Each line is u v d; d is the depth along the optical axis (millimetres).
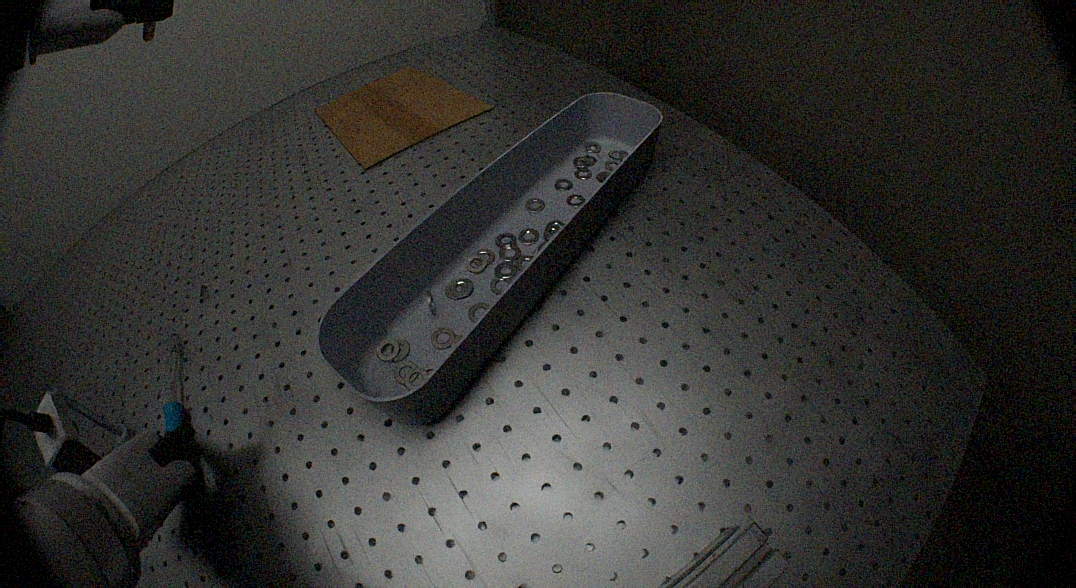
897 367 265
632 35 1330
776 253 353
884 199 901
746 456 239
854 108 857
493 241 368
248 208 436
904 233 877
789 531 201
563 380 285
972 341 726
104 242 440
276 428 259
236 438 250
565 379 285
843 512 200
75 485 76
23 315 335
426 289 328
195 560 178
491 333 264
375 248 374
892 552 169
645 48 1412
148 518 107
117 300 348
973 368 247
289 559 196
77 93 311
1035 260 456
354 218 404
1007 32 300
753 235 369
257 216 423
